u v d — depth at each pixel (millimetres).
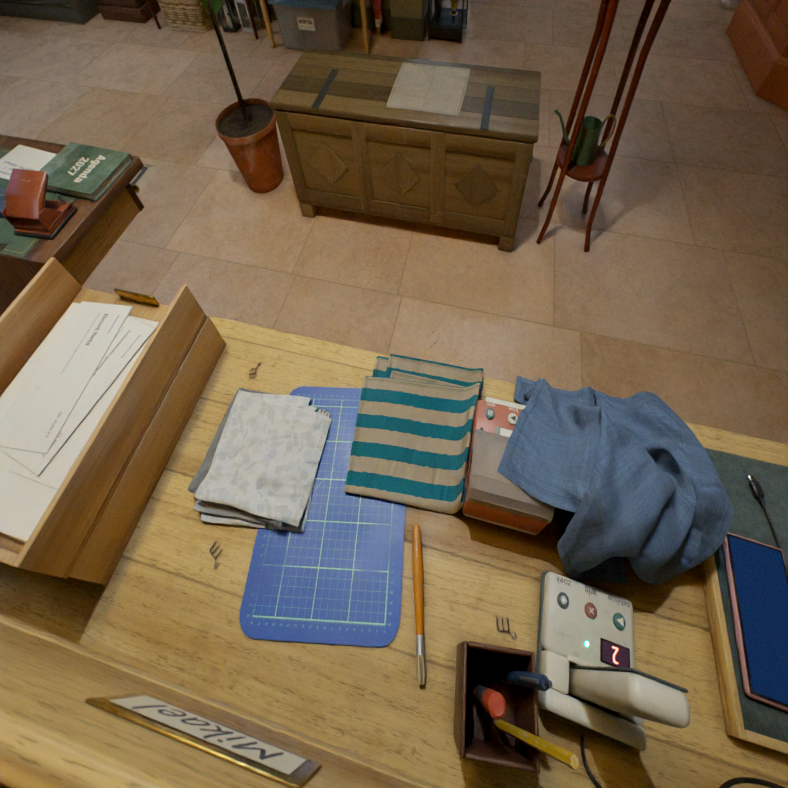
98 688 157
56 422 493
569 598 435
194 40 3108
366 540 497
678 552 442
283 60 2906
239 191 2166
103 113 2602
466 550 490
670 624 447
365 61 1782
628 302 1722
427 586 472
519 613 456
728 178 2118
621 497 387
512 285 1786
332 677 431
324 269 1863
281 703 421
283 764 138
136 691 169
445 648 442
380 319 1709
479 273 1826
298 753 160
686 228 1938
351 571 480
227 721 170
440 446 553
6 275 750
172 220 2061
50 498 451
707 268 1807
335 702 421
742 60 2703
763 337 1615
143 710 144
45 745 108
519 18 3159
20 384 527
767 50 2457
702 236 1908
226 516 509
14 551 429
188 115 2564
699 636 441
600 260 1848
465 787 386
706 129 2345
